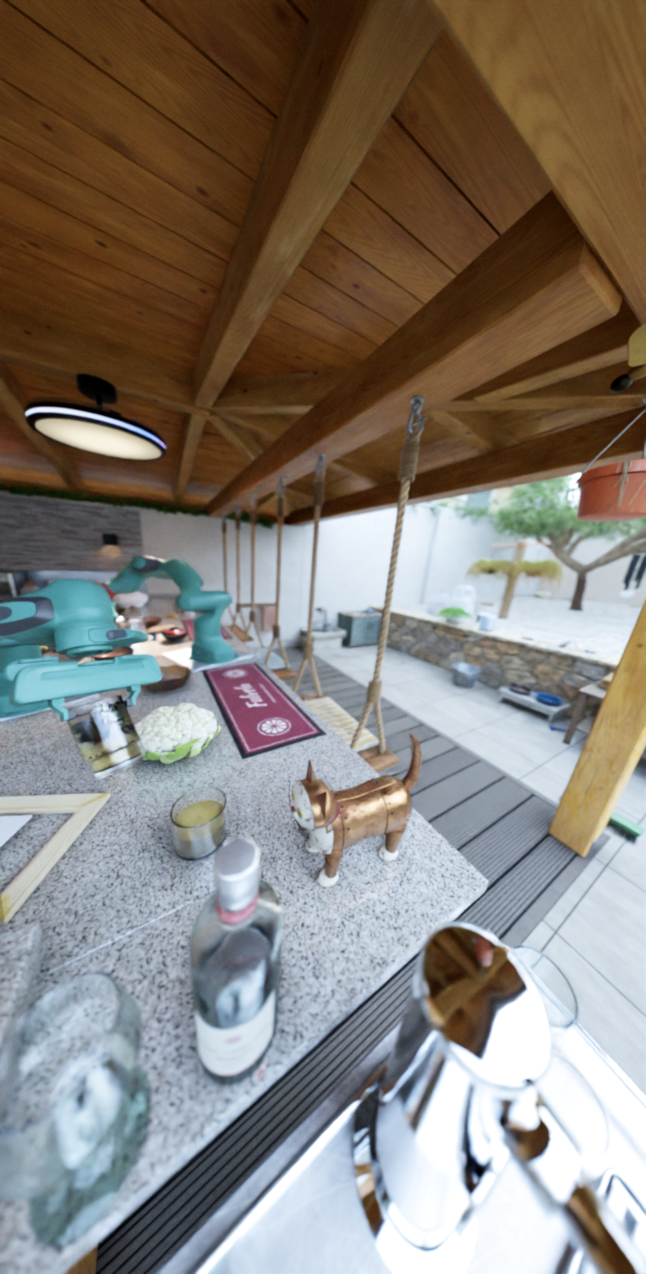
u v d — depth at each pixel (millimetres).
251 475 1676
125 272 847
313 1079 668
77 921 361
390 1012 774
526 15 228
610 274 421
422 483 1773
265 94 464
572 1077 319
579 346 803
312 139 412
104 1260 487
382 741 1071
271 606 3667
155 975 318
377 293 817
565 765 1820
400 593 4806
